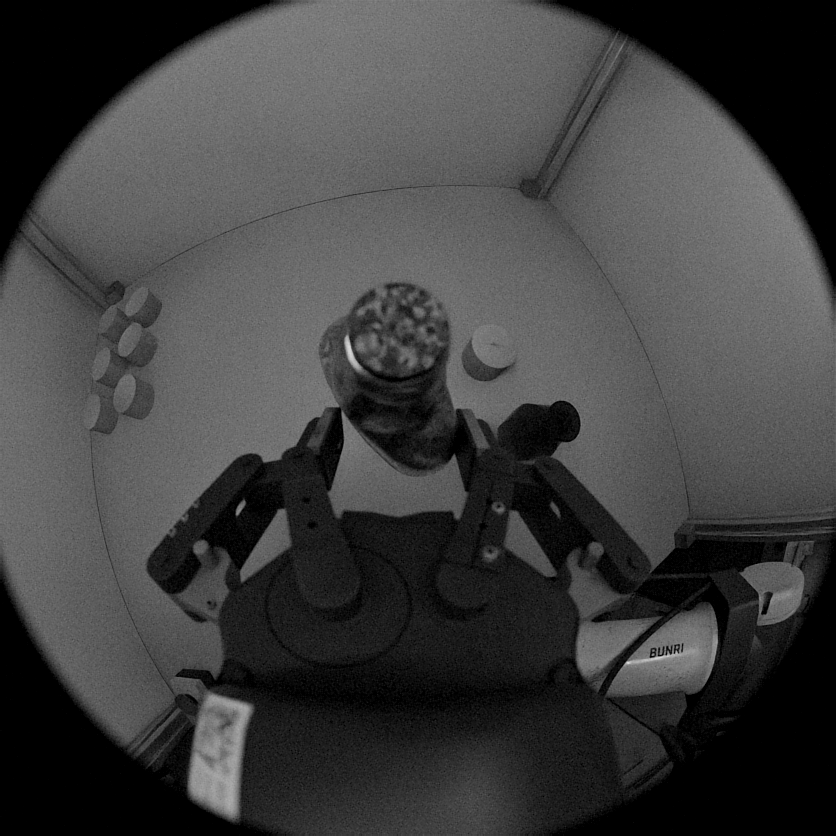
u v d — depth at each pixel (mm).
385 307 60
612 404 425
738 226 152
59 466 205
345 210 450
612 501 389
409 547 67
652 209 300
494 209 495
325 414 127
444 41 147
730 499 297
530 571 60
